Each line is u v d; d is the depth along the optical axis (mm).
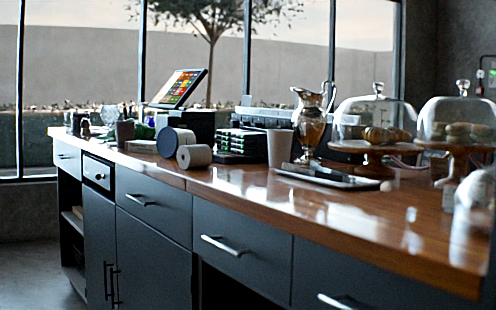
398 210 1059
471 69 5900
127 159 1799
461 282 688
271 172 1532
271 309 1591
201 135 2058
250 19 4944
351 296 911
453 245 802
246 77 4996
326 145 1868
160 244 1654
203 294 1457
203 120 2054
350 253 882
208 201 1349
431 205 1111
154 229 1697
